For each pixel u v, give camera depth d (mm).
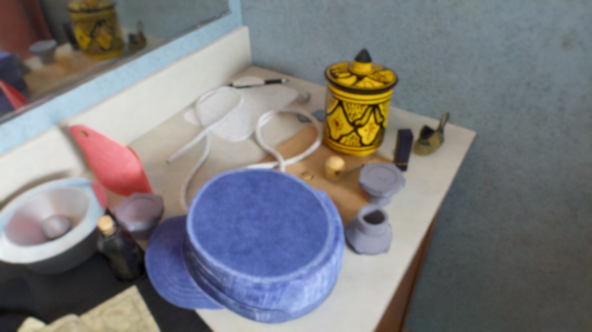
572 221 722
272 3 833
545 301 865
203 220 434
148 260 498
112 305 473
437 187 623
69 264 512
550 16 563
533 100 643
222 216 444
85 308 475
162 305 476
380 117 630
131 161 570
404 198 607
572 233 736
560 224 740
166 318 463
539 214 754
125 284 500
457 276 981
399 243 542
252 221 448
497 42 625
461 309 1043
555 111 633
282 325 456
